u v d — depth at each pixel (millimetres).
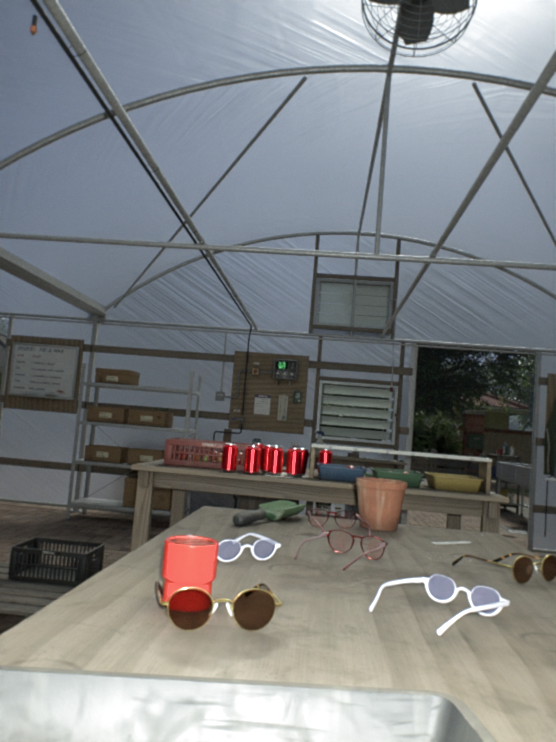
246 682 446
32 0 1556
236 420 6398
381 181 3502
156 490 5969
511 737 503
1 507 6372
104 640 644
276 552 1170
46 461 6527
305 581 965
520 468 8674
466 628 789
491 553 1349
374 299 6552
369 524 1550
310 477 2768
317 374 6432
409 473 2718
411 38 2232
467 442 12791
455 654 689
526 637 772
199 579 765
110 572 922
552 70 1671
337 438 6350
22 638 631
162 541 1186
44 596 2997
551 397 6178
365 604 862
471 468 11772
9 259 4629
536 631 801
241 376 6434
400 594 933
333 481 2704
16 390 6593
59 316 6703
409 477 2726
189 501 6343
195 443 2836
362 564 1125
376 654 669
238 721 436
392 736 440
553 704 575
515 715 545
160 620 722
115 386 6064
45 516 6055
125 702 433
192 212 4930
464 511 2636
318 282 6554
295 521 1581
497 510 2615
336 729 439
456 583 1035
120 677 437
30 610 2773
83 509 6414
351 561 1144
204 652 634
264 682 448
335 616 794
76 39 1719
